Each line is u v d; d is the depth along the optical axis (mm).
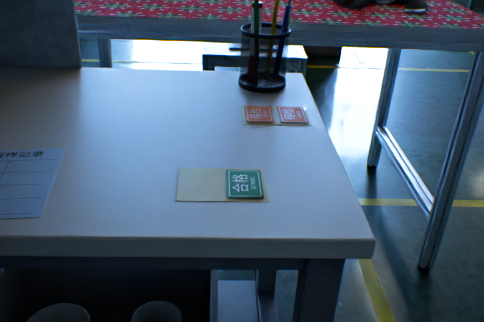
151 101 768
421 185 1699
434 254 1594
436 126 2682
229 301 1077
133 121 700
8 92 776
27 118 694
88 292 1026
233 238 476
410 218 1903
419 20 1292
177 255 482
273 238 478
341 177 586
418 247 1748
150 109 740
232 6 1350
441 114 2834
